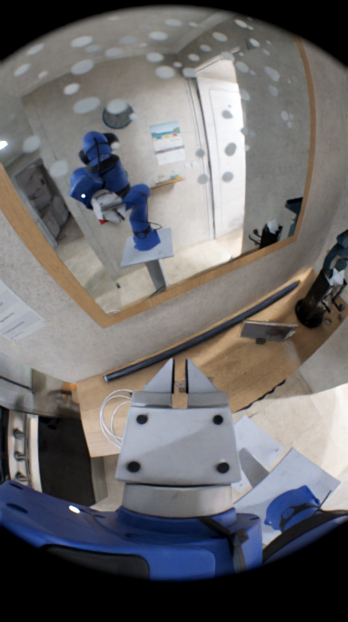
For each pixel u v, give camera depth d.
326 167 0.249
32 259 0.200
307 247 0.495
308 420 0.763
